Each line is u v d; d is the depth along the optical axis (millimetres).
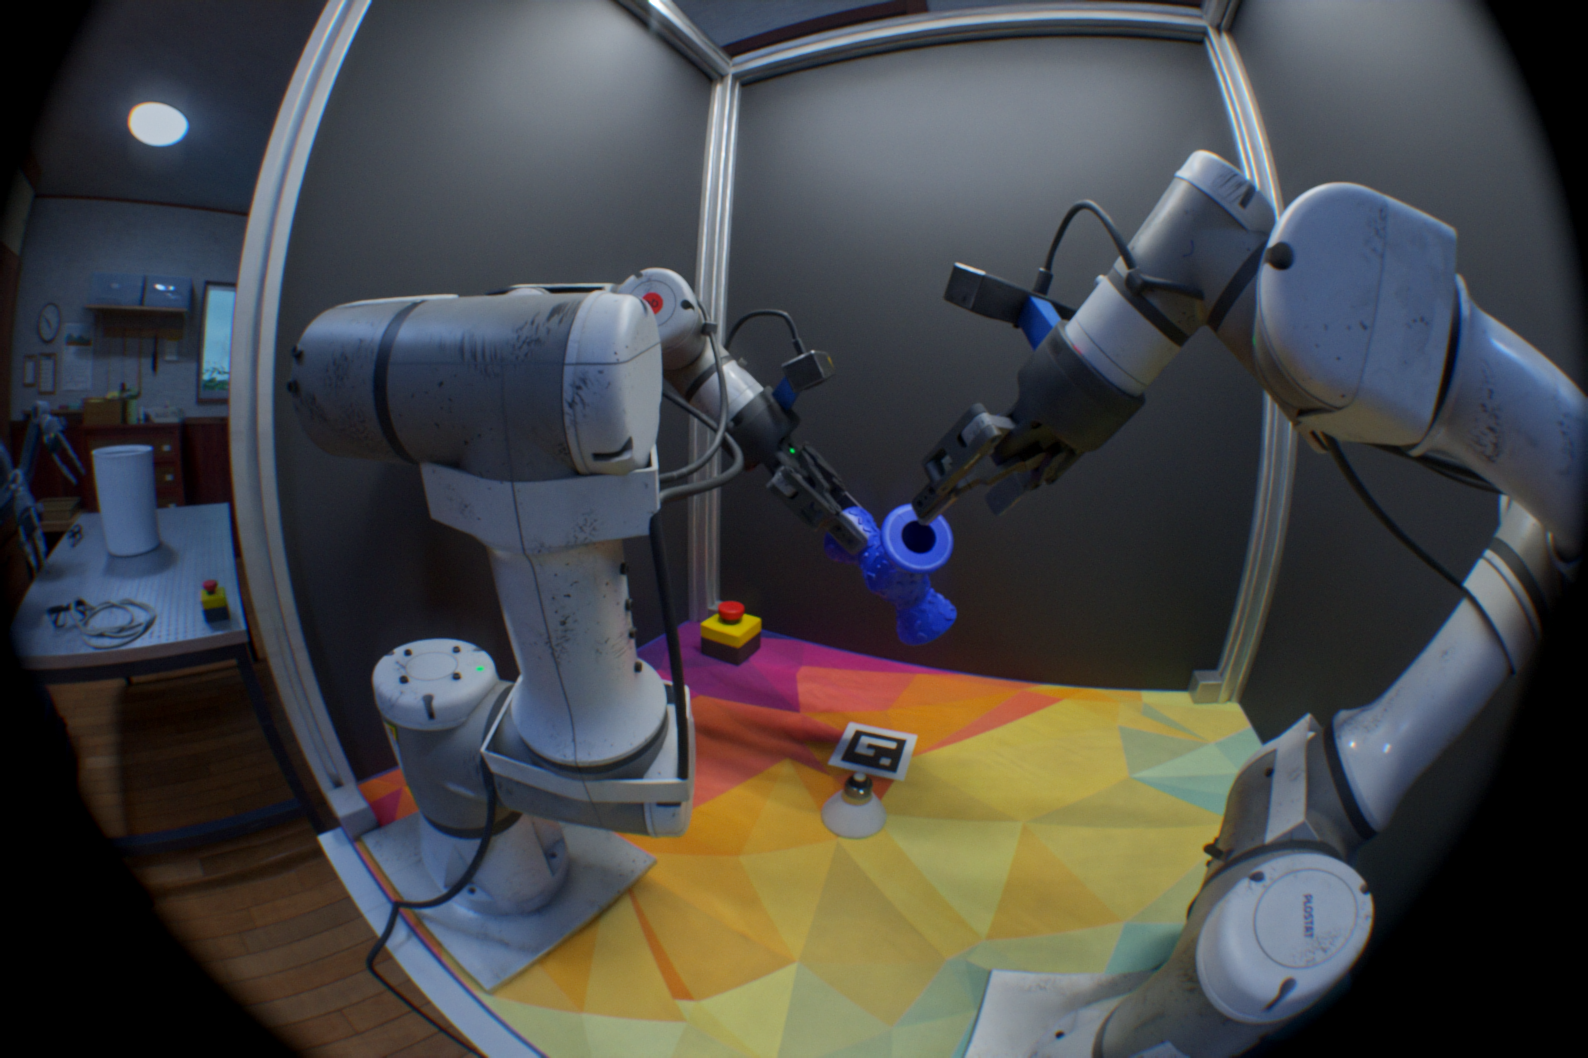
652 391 200
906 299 661
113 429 821
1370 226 56
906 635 407
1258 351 136
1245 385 452
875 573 403
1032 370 272
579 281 559
